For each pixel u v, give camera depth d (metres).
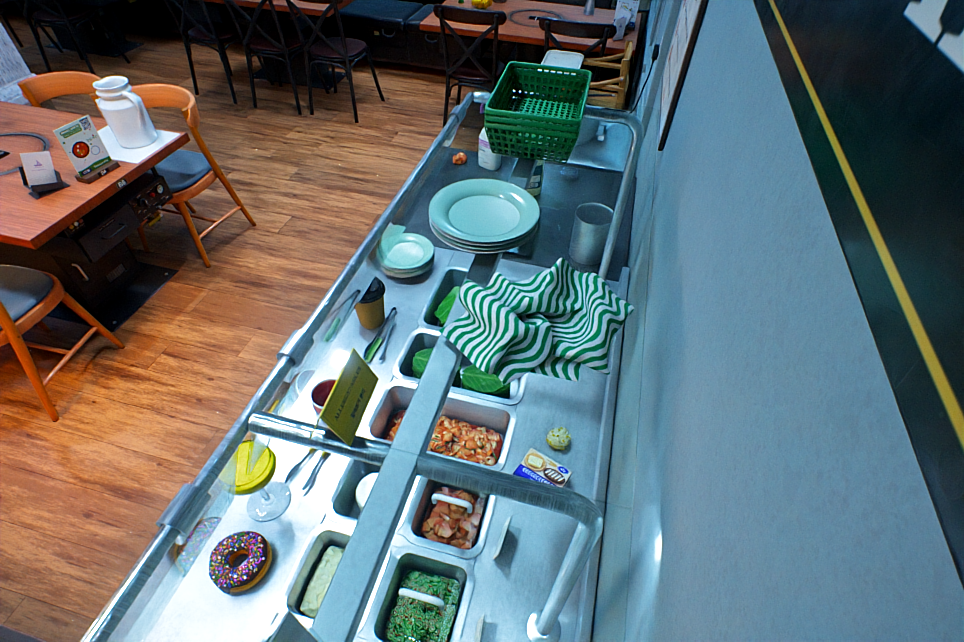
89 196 1.940
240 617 0.869
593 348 0.589
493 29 3.242
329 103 4.244
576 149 2.041
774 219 0.408
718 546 0.380
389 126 4.000
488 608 0.892
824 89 0.307
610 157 2.006
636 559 0.631
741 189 0.517
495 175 1.883
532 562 0.948
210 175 2.646
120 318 2.501
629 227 1.688
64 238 1.981
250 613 0.874
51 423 2.097
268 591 0.898
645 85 2.259
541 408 1.183
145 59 4.745
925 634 0.178
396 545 0.960
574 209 1.749
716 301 0.522
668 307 0.769
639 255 1.298
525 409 1.180
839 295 0.284
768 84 0.501
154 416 2.137
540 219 1.701
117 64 4.643
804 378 0.303
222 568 0.879
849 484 0.239
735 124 0.598
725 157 0.613
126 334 2.440
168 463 1.995
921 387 0.173
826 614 0.235
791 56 0.380
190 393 2.222
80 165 1.970
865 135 0.247
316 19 4.376
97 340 2.408
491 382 1.264
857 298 0.265
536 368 0.601
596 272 1.524
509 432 1.132
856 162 0.250
